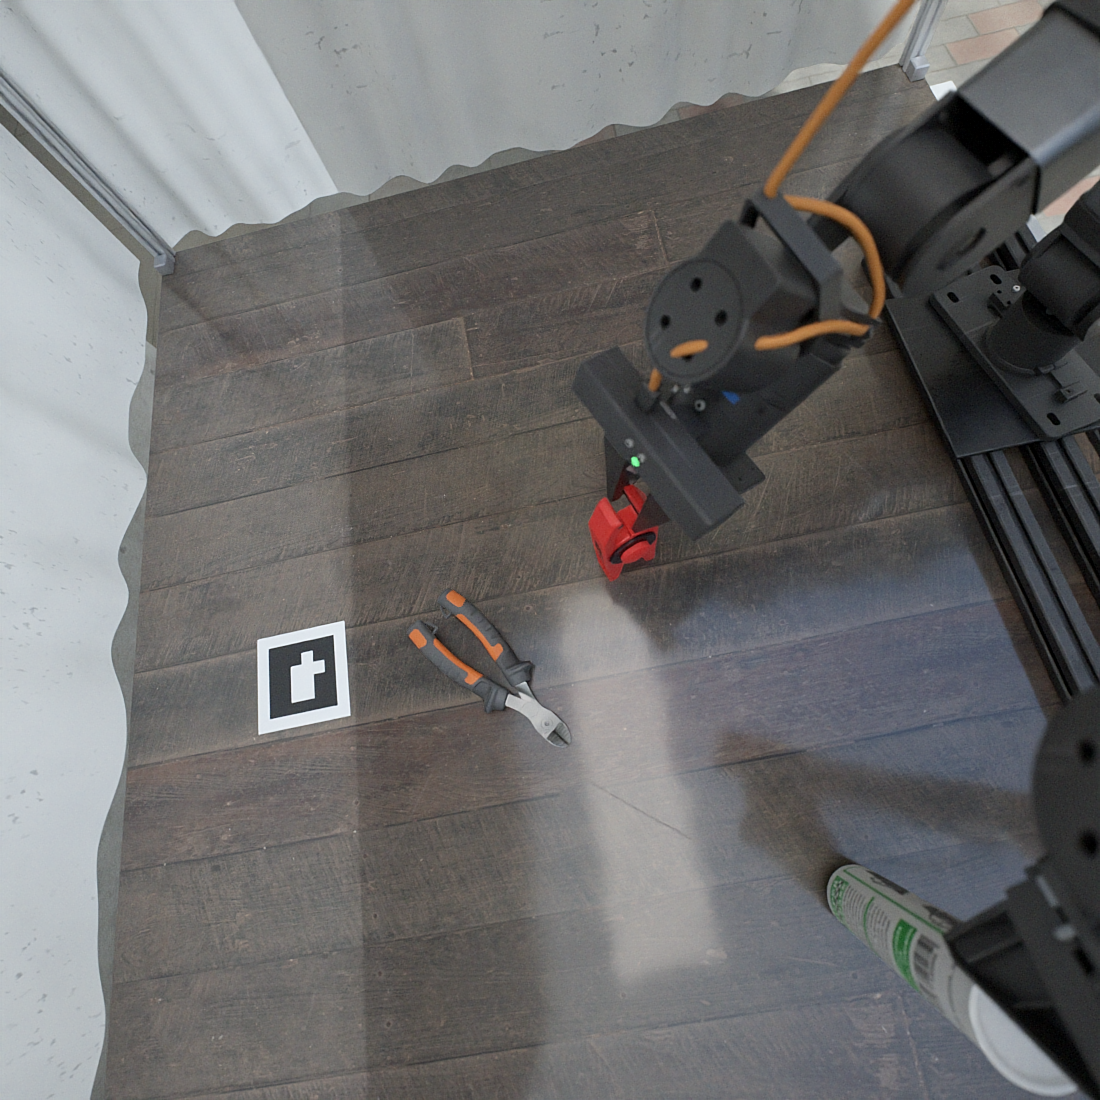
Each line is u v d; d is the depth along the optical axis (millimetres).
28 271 634
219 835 571
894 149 278
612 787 536
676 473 328
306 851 555
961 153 271
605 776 540
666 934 494
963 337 585
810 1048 457
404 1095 483
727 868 503
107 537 677
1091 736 155
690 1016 474
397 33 657
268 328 770
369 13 626
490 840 536
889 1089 443
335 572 644
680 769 533
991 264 654
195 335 784
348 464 686
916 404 613
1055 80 247
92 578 630
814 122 236
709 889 500
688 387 368
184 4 604
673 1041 470
